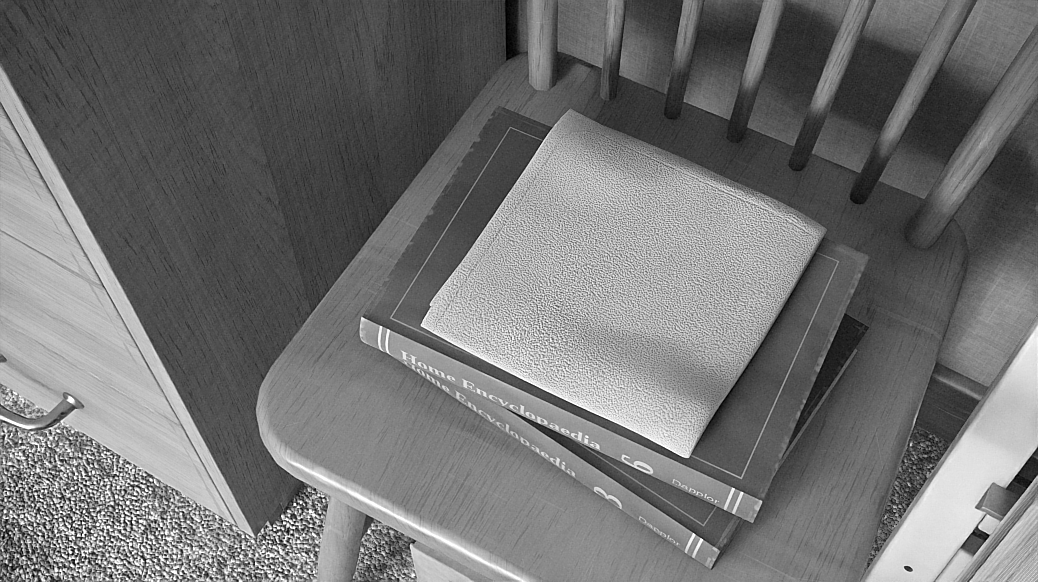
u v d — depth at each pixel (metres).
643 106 0.915
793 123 1.050
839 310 0.759
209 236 0.824
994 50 0.882
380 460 0.784
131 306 0.780
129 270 0.758
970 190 0.808
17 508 1.245
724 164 0.890
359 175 0.986
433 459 0.784
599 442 0.730
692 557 0.748
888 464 0.783
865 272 0.848
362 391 0.807
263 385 0.811
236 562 1.218
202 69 0.729
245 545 1.225
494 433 0.793
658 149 0.810
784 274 0.761
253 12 0.749
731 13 0.989
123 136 0.692
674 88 0.886
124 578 1.211
